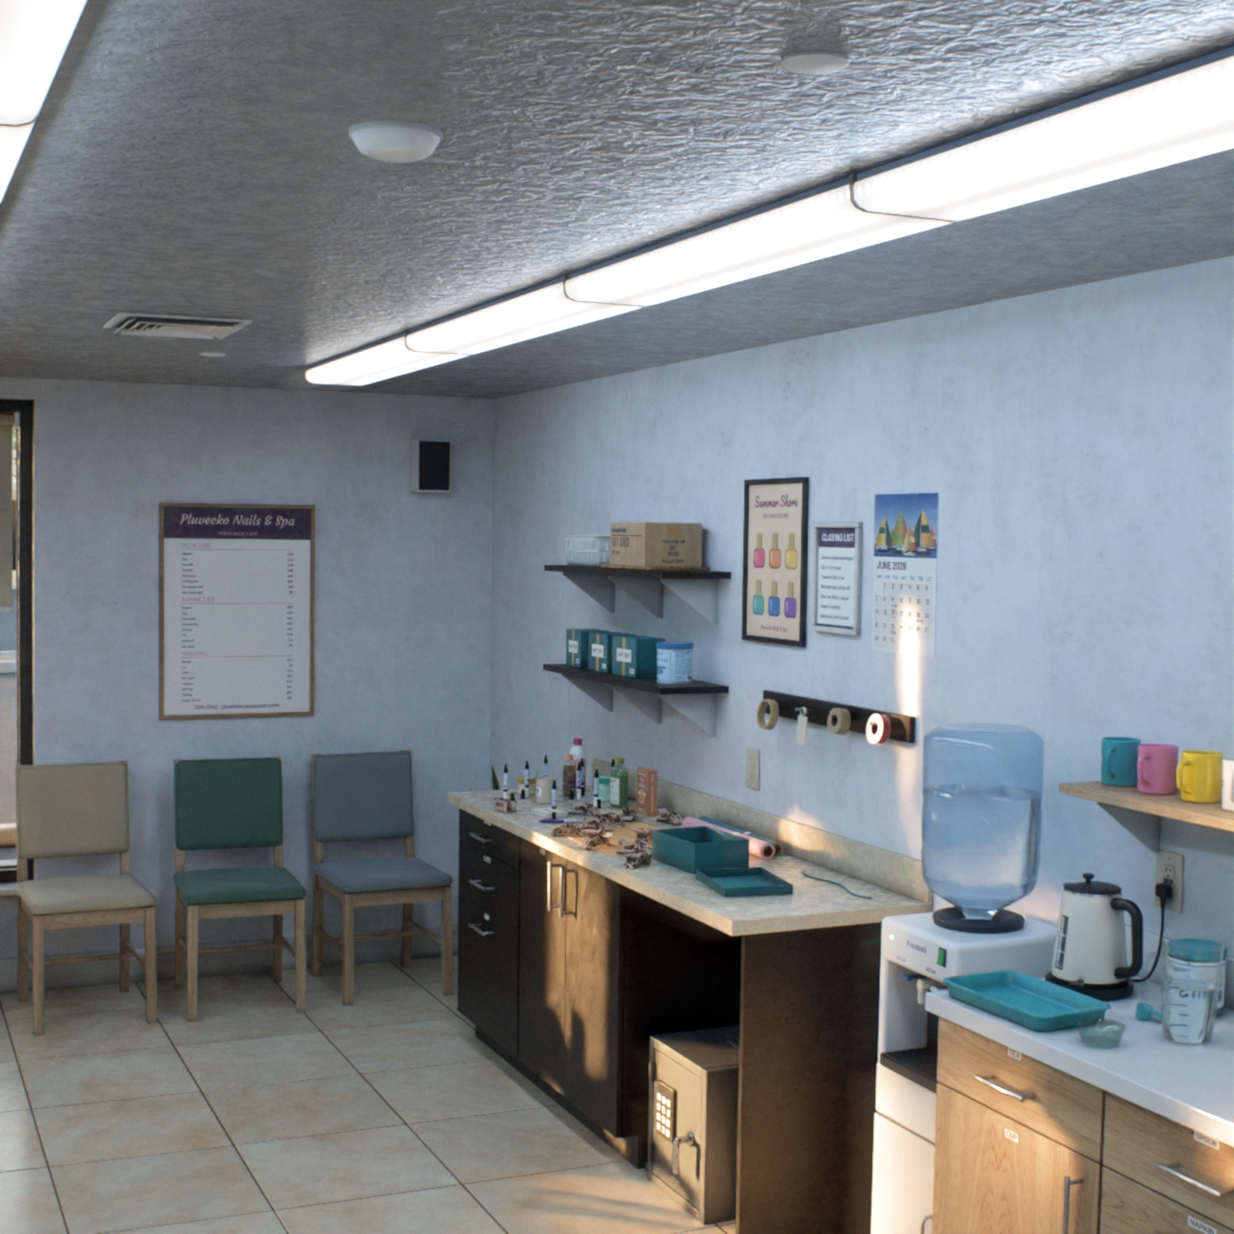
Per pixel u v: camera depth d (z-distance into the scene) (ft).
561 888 17.001
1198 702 11.542
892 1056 12.776
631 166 8.863
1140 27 6.269
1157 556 11.906
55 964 22.176
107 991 22.139
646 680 18.347
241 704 23.052
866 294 13.377
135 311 14.990
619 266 11.690
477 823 19.664
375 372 18.506
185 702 22.745
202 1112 17.581
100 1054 19.455
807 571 16.332
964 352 13.985
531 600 23.009
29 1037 20.034
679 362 18.840
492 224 10.590
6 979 21.950
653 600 19.204
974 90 7.226
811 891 14.845
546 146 8.429
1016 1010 10.743
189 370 20.514
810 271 12.272
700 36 6.518
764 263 10.774
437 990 22.538
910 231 9.557
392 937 24.038
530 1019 18.154
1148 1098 9.529
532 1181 15.870
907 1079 12.595
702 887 14.956
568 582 21.811
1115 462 12.302
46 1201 15.107
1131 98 6.963
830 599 15.910
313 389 23.083
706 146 8.378
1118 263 11.638
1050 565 12.991
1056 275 12.227
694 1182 15.066
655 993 16.202
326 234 11.010
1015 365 13.366
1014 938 12.255
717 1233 14.724
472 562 24.308
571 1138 17.039
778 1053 13.932
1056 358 12.903
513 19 6.332
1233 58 6.438
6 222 10.637
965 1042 11.286
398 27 6.448
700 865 15.573
